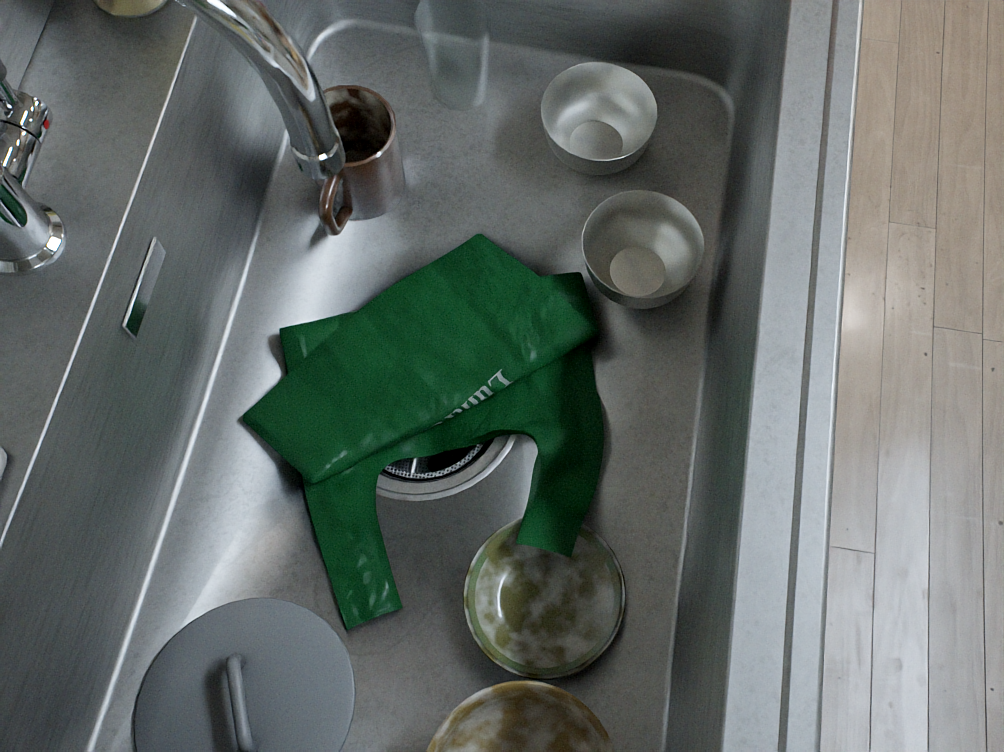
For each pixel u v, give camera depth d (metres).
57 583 0.714
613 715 0.816
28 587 0.682
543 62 1.044
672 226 0.954
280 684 0.805
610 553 0.843
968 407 1.639
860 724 1.453
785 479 0.689
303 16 1.004
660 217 0.955
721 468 0.771
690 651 0.771
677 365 0.929
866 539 1.550
